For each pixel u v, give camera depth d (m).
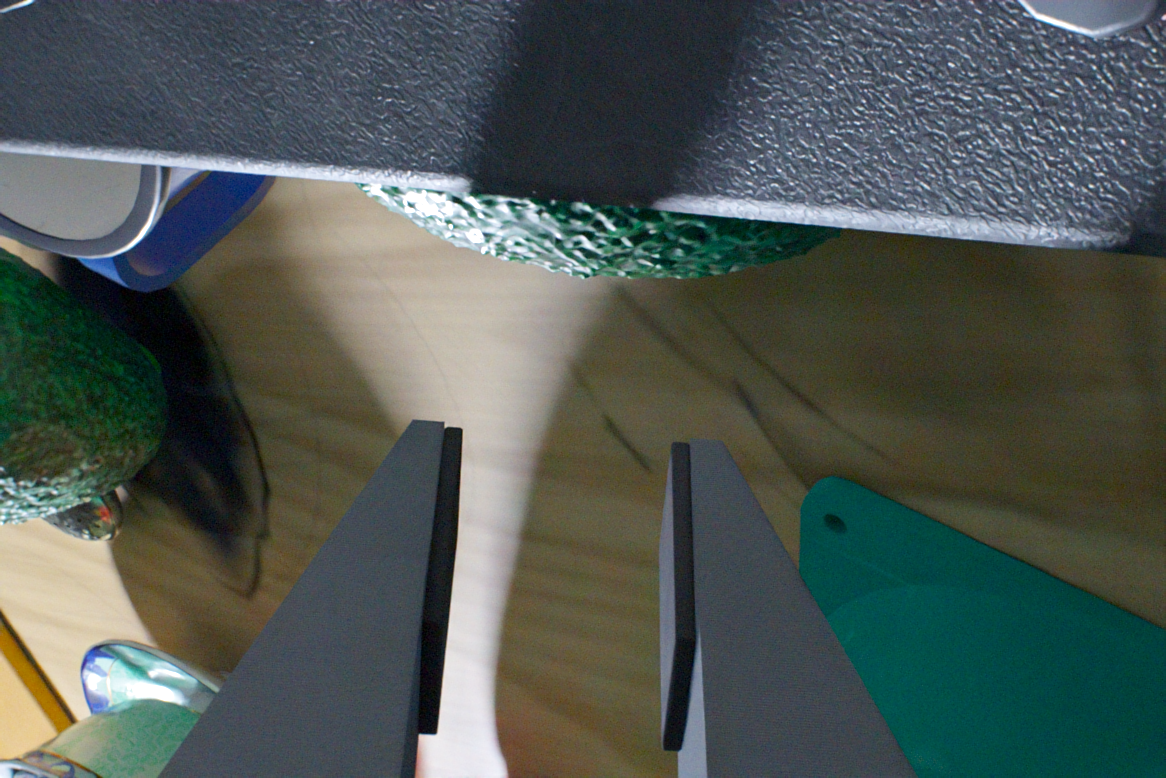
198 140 0.204
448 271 0.471
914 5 0.142
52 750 0.634
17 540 0.712
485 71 0.173
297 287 0.512
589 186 0.174
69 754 0.628
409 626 0.210
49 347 0.514
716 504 0.231
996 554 0.416
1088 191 0.143
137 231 0.368
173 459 0.605
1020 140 0.144
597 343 0.455
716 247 0.330
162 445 0.604
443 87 0.177
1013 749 0.389
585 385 0.466
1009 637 0.408
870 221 0.158
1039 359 0.380
